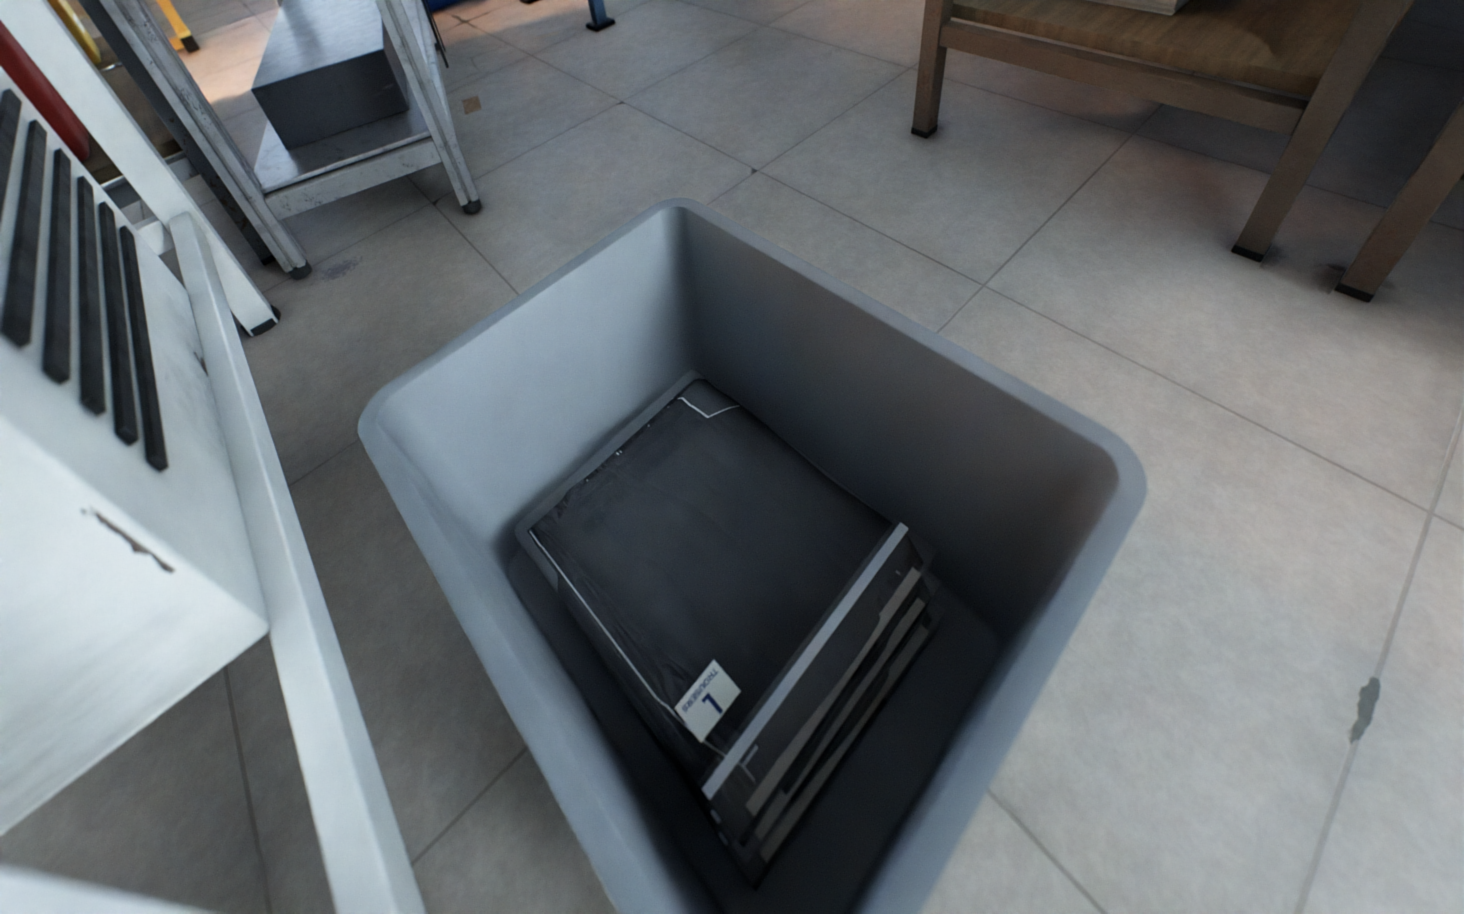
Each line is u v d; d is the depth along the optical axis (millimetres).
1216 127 1113
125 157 866
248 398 649
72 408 368
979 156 1151
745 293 664
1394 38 1240
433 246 1190
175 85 939
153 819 582
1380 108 1086
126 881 551
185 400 551
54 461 324
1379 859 456
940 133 1224
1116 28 936
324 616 490
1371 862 455
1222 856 468
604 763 427
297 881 534
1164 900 456
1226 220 944
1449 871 447
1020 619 538
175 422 501
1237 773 500
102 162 1051
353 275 1159
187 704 651
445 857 532
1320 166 1001
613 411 743
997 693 328
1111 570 619
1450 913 433
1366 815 473
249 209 1067
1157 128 1136
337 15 1346
